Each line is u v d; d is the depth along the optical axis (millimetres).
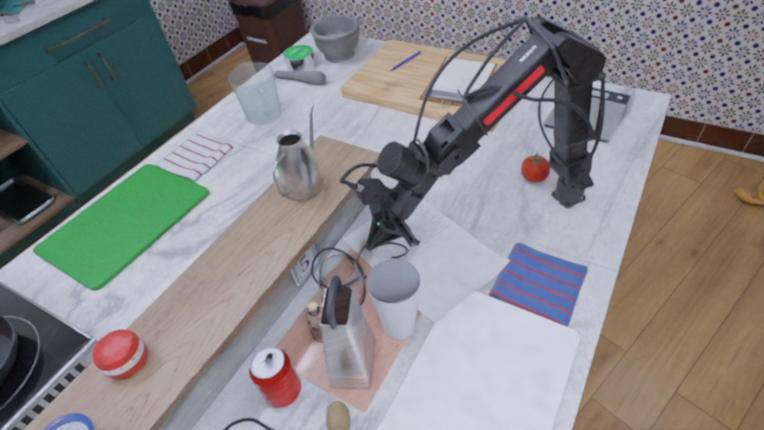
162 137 2873
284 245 870
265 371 736
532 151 1190
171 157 1290
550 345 824
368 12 2916
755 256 1979
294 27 3044
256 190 1181
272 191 973
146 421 670
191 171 1232
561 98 847
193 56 3338
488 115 783
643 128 1212
